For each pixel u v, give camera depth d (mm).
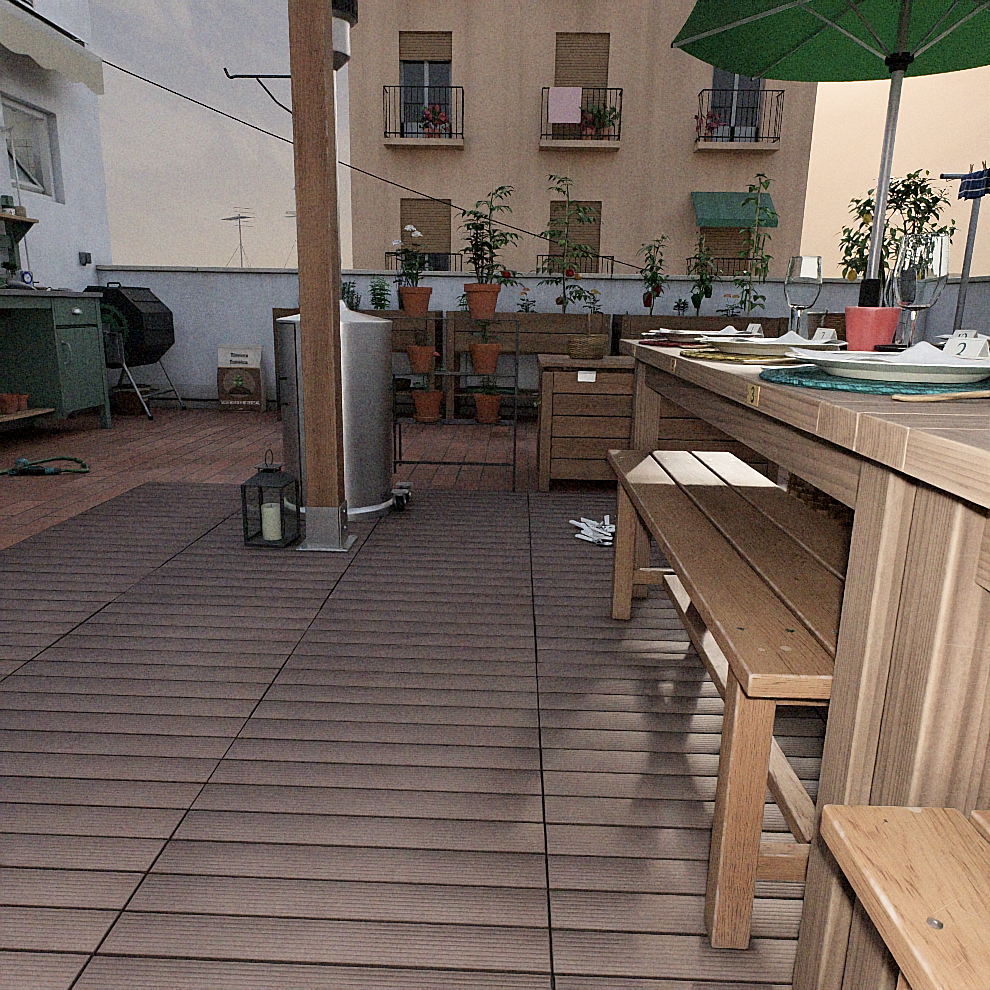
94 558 2561
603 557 2672
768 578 1142
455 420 4010
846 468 830
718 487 1727
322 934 1050
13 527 2891
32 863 1171
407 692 1712
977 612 602
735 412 1255
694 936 1059
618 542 2084
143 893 1117
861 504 746
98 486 3553
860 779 759
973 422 606
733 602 1044
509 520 3117
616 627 2087
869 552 727
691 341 1847
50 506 3194
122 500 3313
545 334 5439
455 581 2411
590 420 3539
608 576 2483
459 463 3577
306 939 1041
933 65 4013
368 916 1082
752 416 1165
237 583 2358
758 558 1233
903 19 3325
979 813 610
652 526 1443
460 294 5979
